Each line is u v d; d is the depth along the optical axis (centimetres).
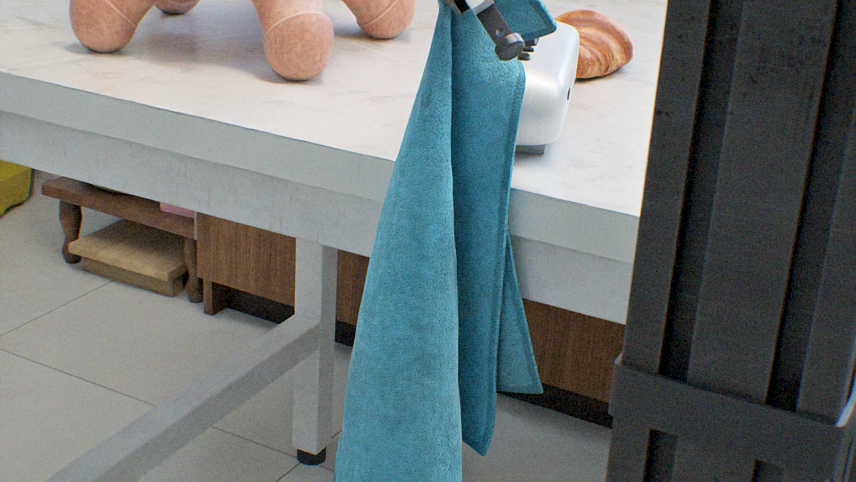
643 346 36.2
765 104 32.4
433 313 71.0
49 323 212.5
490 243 71.6
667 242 34.9
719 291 34.6
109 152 85.5
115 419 186.1
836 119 32.6
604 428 191.3
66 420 185.1
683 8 32.7
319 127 79.1
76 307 218.5
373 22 98.5
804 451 34.7
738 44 32.3
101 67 88.7
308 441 176.2
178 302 222.4
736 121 32.9
